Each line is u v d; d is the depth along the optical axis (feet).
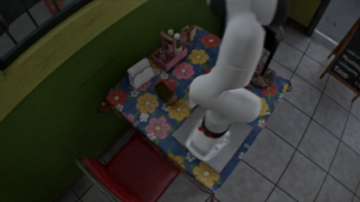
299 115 5.873
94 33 3.007
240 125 3.210
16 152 2.893
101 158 5.517
